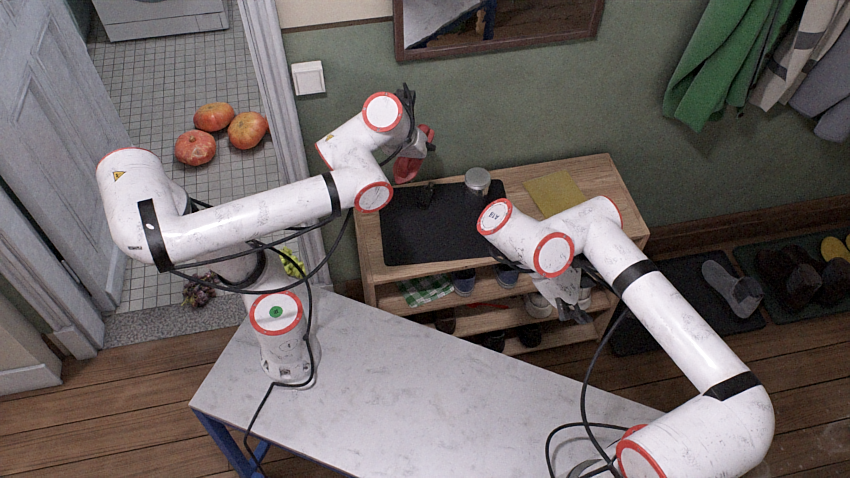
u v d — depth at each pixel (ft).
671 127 6.798
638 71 6.055
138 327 7.943
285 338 4.702
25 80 6.429
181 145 9.324
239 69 10.816
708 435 2.839
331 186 3.929
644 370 7.710
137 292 8.233
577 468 4.004
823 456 7.136
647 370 7.711
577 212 3.679
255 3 4.648
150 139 9.827
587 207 3.703
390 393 5.119
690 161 7.341
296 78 5.181
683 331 3.243
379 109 4.138
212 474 6.933
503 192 6.442
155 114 10.149
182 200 4.064
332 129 5.802
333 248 4.293
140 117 10.104
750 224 8.617
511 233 3.723
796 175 8.048
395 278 5.841
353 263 7.486
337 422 4.973
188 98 10.377
